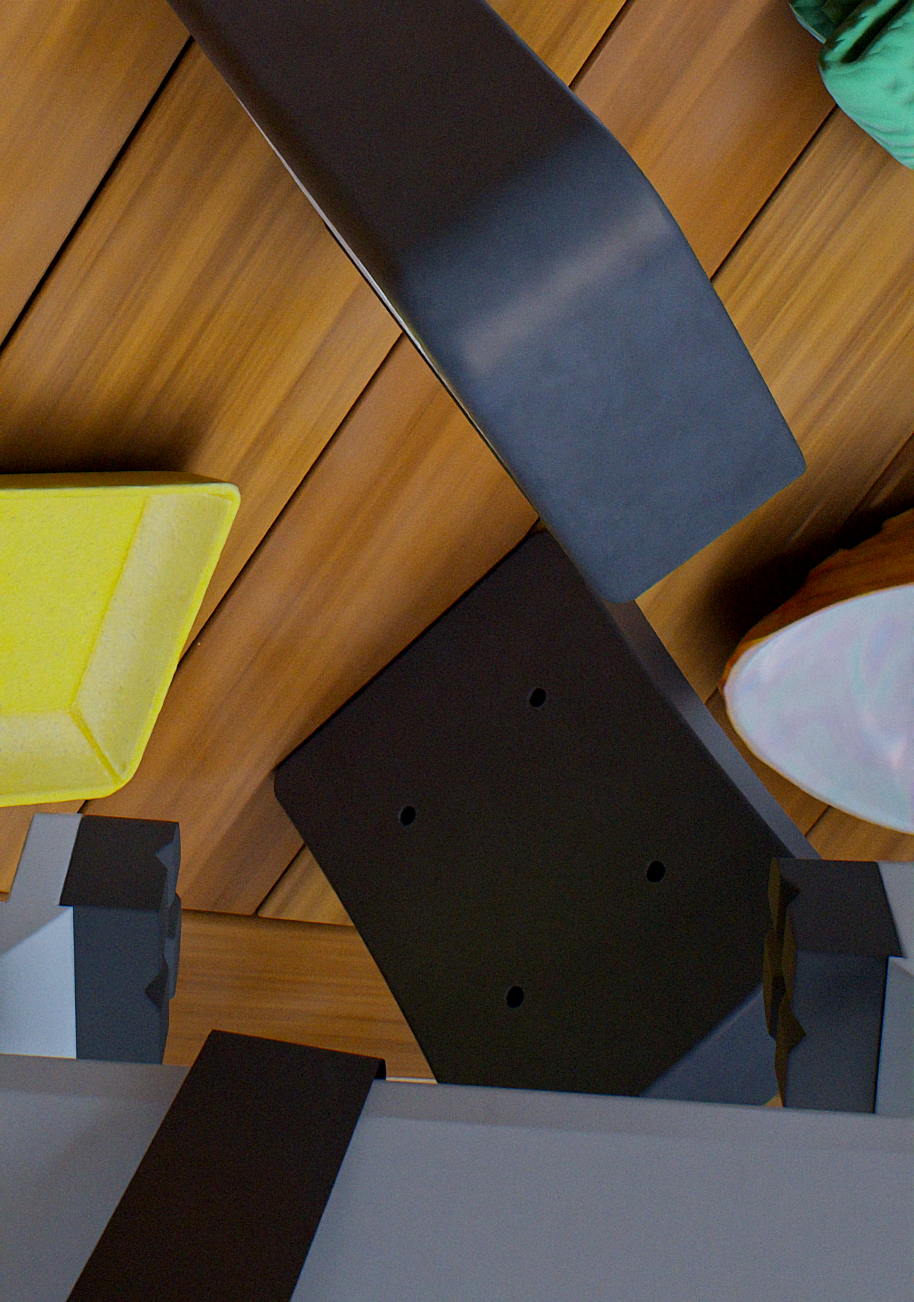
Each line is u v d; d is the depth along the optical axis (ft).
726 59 1.643
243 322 1.593
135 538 1.635
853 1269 0.548
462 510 1.789
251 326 1.598
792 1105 0.722
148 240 1.521
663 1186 0.573
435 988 1.684
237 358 1.609
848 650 2.051
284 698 1.824
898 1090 0.705
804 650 2.001
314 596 1.774
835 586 1.881
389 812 1.780
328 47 1.254
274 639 1.782
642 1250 0.554
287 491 1.699
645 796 1.663
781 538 1.968
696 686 2.035
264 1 1.299
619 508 1.213
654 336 1.153
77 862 0.749
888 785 2.130
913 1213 0.564
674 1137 0.588
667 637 1.979
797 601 1.896
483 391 1.130
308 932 2.004
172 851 0.762
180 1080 0.612
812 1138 0.589
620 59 1.603
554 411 1.153
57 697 1.694
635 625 1.808
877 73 1.556
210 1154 0.569
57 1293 0.543
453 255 1.123
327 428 1.681
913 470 1.993
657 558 1.253
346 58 1.243
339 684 1.842
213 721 1.805
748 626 2.017
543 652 1.771
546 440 1.162
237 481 1.673
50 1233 0.560
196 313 1.572
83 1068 0.617
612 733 1.704
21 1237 0.559
